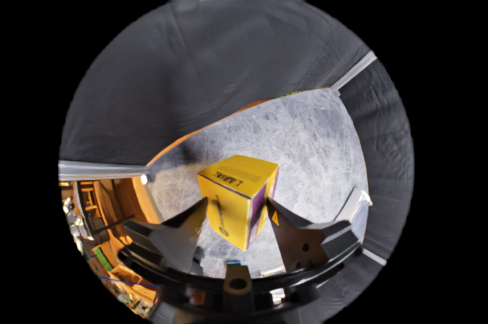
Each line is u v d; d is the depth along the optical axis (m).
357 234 0.292
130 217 0.920
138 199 1.024
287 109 0.308
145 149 0.232
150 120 0.160
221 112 0.268
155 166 0.301
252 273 0.289
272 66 0.162
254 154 0.303
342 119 0.310
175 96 0.141
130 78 0.057
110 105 0.062
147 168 0.296
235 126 0.305
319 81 0.247
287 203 0.299
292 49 0.106
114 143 0.125
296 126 0.306
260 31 0.069
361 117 0.241
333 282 0.223
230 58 0.113
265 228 0.296
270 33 0.073
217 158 0.302
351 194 0.287
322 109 0.310
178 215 0.069
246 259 0.292
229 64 0.125
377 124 0.153
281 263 0.291
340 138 0.307
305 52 0.109
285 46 0.101
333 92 0.312
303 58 0.130
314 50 0.099
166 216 0.296
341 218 0.265
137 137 0.171
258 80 0.206
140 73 0.061
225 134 0.304
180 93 0.141
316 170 0.302
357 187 0.301
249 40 0.086
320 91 0.313
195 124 0.266
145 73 0.067
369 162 0.272
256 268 0.291
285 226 0.068
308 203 0.299
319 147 0.305
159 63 0.067
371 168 0.264
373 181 0.255
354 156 0.305
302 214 0.298
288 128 0.306
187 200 0.298
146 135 0.189
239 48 0.098
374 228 0.197
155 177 0.299
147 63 0.055
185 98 0.159
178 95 0.142
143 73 0.065
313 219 0.297
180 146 0.303
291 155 0.303
